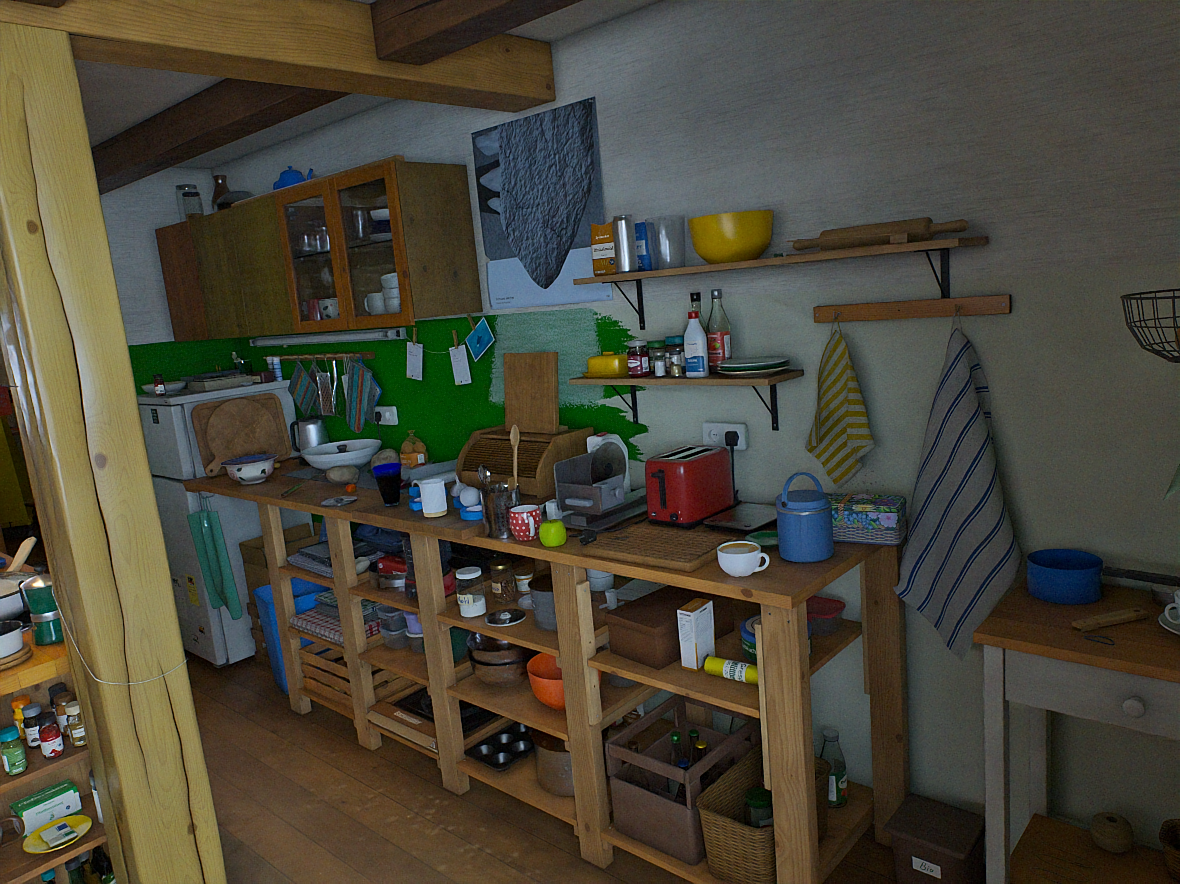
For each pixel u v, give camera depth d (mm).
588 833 2436
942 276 2076
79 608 1830
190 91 2925
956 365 2034
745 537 2183
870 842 2428
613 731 2822
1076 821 2066
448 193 3068
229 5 1975
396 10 2180
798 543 1992
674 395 2693
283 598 3444
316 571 3283
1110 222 1827
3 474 7146
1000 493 2027
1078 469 1961
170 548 4125
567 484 2444
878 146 2122
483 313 3193
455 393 3422
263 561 3887
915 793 2398
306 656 3442
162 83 2799
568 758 2555
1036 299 1951
